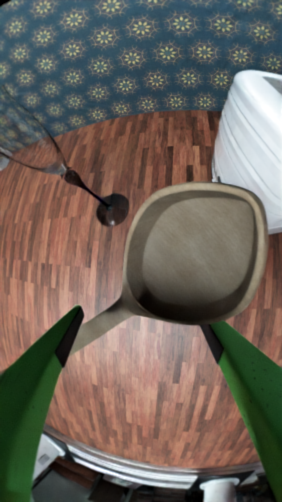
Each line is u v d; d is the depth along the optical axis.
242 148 0.136
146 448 0.251
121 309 0.115
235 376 0.056
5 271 0.376
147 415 0.267
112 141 0.347
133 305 0.110
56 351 0.063
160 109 0.329
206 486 0.140
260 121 0.094
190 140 0.312
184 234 0.092
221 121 0.166
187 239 0.092
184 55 0.161
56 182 0.365
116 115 0.348
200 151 0.305
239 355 0.064
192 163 0.305
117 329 0.298
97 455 0.241
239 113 0.113
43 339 0.068
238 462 0.192
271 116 0.081
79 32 0.079
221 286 0.086
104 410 0.284
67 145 0.378
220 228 0.078
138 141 0.334
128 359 0.288
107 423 0.278
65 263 0.332
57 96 0.241
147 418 0.265
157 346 0.282
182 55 0.161
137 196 0.317
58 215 0.350
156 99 0.294
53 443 0.240
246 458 0.191
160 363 0.277
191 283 0.097
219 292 0.087
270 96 0.079
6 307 0.365
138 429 0.264
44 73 0.156
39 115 0.287
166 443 0.246
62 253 0.336
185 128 0.317
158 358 0.279
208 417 0.244
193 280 0.096
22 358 0.052
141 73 0.214
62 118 0.326
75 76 0.195
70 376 0.307
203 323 0.085
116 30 0.094
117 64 0.184
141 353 0.286
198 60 0.169
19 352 0.344
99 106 0.307
